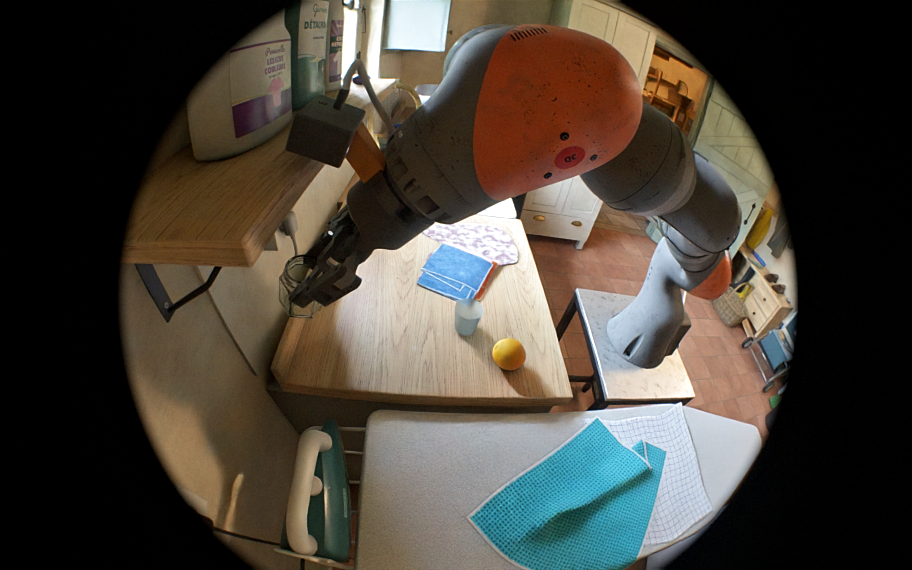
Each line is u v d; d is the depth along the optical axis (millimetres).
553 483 513
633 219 3366
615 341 964
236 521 386
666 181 276
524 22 1710
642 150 270
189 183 196
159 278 267
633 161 280
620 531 442
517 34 167
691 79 3024
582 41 153
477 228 1006
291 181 205
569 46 154
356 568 372
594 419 615
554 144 191
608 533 440
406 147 218
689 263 600
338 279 257
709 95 1901
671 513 459
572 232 2543
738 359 1982
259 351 547
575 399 1637
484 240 963
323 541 354
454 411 639
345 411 638
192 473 302
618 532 440
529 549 423
